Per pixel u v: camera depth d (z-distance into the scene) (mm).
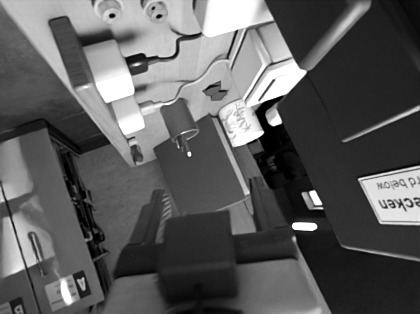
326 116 281
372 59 195
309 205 5493
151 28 403
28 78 1739
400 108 189
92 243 2705
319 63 246
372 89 204
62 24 318
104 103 366
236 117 865
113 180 3110
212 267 101
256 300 107
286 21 248
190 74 590
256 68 472
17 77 1692
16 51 1499
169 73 550
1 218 2037
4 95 1802
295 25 238
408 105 183
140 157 826
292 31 245
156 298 114
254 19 394
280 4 247
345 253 2924
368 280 2183
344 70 222
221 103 855
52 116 2294
